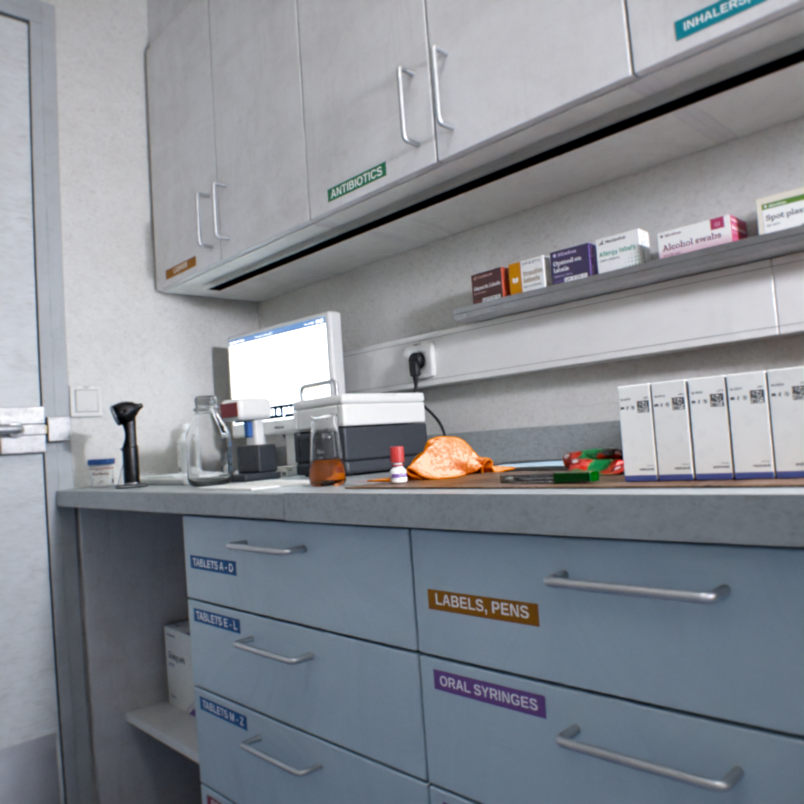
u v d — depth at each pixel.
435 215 1.439
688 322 1.154
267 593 1.084
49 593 1.663
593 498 0.641
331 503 0.917
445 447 1.068
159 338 1.935
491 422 1.522
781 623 0.554
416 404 1.466
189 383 1.988
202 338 2.029
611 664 0.663
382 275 1.761
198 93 1.736
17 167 1.691
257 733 1.115
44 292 1.715
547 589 0.714
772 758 0.559
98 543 1.734
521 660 0.739
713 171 1.169
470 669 0.790
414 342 1.612
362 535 0.920
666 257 1.115
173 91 1.832
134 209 1.913
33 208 1.719
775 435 0.619
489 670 0.775
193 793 1.847
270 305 2.120
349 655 0.944
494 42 1.072
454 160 1.162
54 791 1.626
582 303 1.297
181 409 1.964
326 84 1.369
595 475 0.729
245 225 1.587
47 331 1.712
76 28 1.835
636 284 1.199
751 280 1.081
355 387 1.764
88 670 1.702
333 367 1.666
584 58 0.961
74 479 1.743
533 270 1.342
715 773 0.593
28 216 1.701
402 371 1.642
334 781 0.974
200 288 1.920
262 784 1.108
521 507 0.699
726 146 1.153
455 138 1.133
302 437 1.403
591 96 0.966
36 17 1.749
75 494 1.594
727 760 0.585
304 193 1.426
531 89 1.025
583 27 0.960
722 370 1.167
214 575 1.201
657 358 1.248
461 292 1.576
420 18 1.183
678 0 0.863
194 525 1.248
